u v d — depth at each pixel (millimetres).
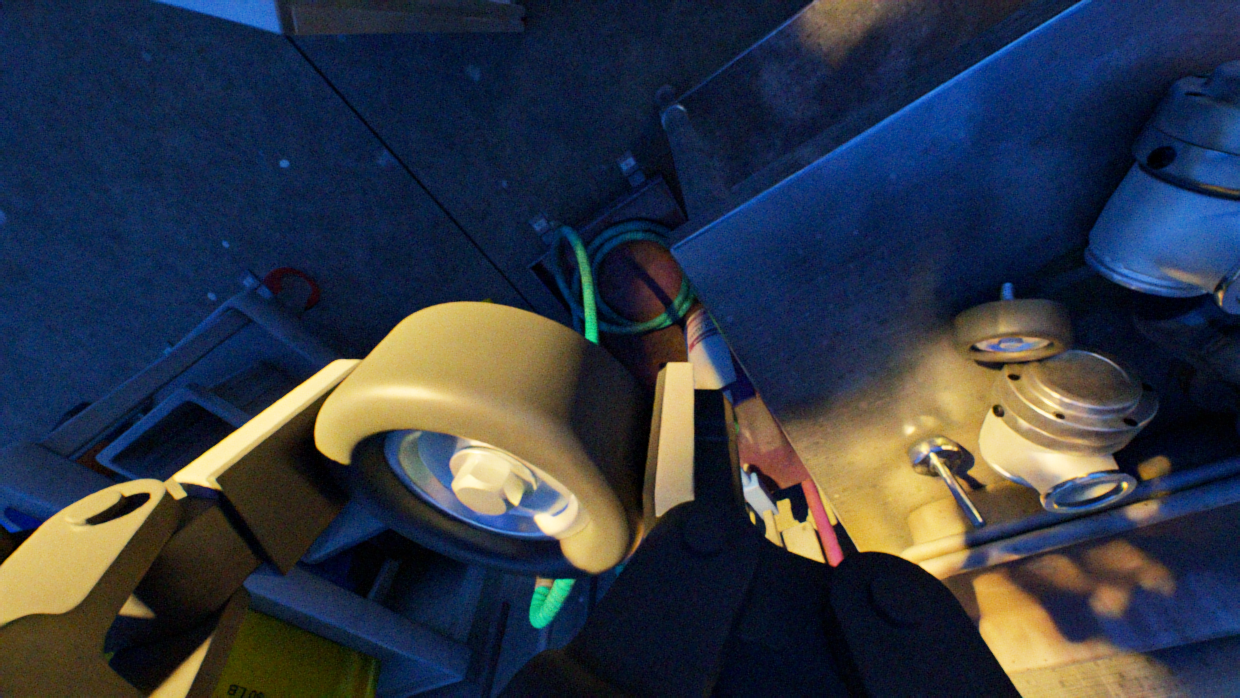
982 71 225
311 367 1114
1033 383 292
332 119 1009
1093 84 229
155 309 1293
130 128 1015
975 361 335
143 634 60
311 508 79
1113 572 487
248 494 68
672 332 1173
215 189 1096
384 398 62
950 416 369
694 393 84
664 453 64
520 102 994
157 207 1120
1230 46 220
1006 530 367
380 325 1335
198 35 915
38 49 926
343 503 87
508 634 1171
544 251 1015
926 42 700
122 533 54
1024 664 507
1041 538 351
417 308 1302
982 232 275
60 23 901
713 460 68
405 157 1058
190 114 1000
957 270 290
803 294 299
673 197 931
